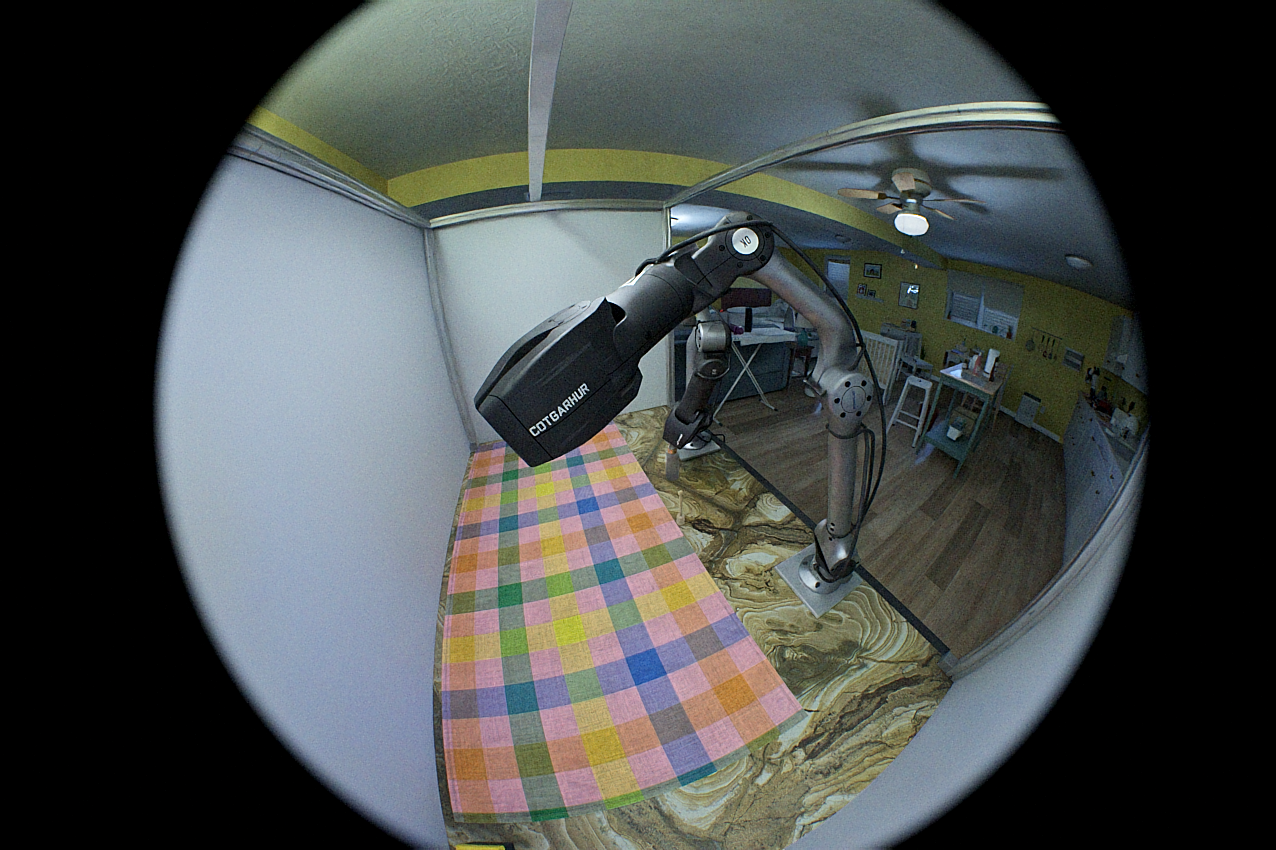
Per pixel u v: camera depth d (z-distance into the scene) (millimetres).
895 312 4598
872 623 391
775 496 781
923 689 230
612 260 1013
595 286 1032
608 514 752
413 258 635
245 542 90
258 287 129
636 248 1025
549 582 555
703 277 277
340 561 236
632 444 1068
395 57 239
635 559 618
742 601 502
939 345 3822
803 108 794
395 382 529
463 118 730
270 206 110
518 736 256
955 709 138
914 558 1244
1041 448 1739
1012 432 2197
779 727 265
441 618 433
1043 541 839
